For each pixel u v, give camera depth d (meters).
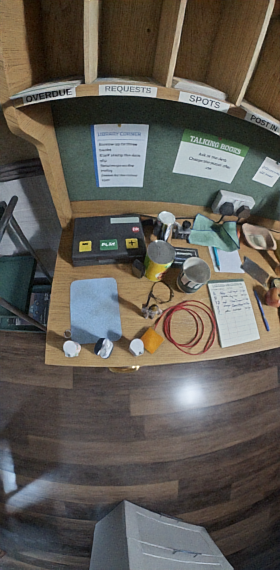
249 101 0.254
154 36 0.153
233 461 0.891
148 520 0.612
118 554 0.303
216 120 0.335
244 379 1.152
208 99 0.183
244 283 0.574
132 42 0.169
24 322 1.043
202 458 0.913
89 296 0.524
